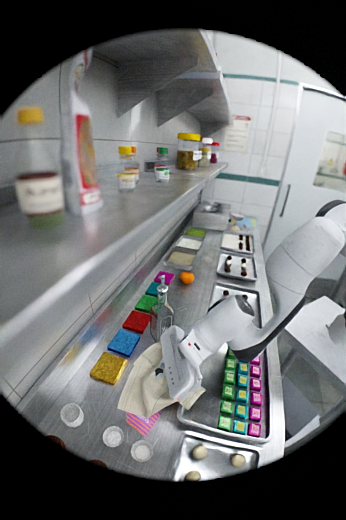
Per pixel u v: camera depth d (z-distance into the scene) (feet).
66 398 1.542
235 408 1.552
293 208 6.191
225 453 1.269
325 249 1.233
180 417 1.439
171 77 1.475
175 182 1.760
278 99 4.771
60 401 1.510
